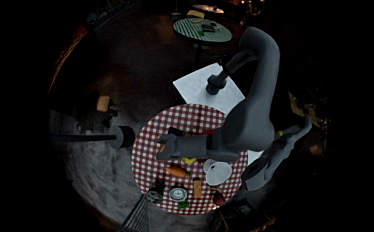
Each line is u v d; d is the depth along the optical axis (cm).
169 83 159.2
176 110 41.6
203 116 42.0
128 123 137.6
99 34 212.6
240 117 9.6
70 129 113.5
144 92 152.0
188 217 105.4
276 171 134.5
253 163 23.3
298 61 42.6
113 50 176.3
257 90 9.3
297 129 23.5
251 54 14.4
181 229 94.2
